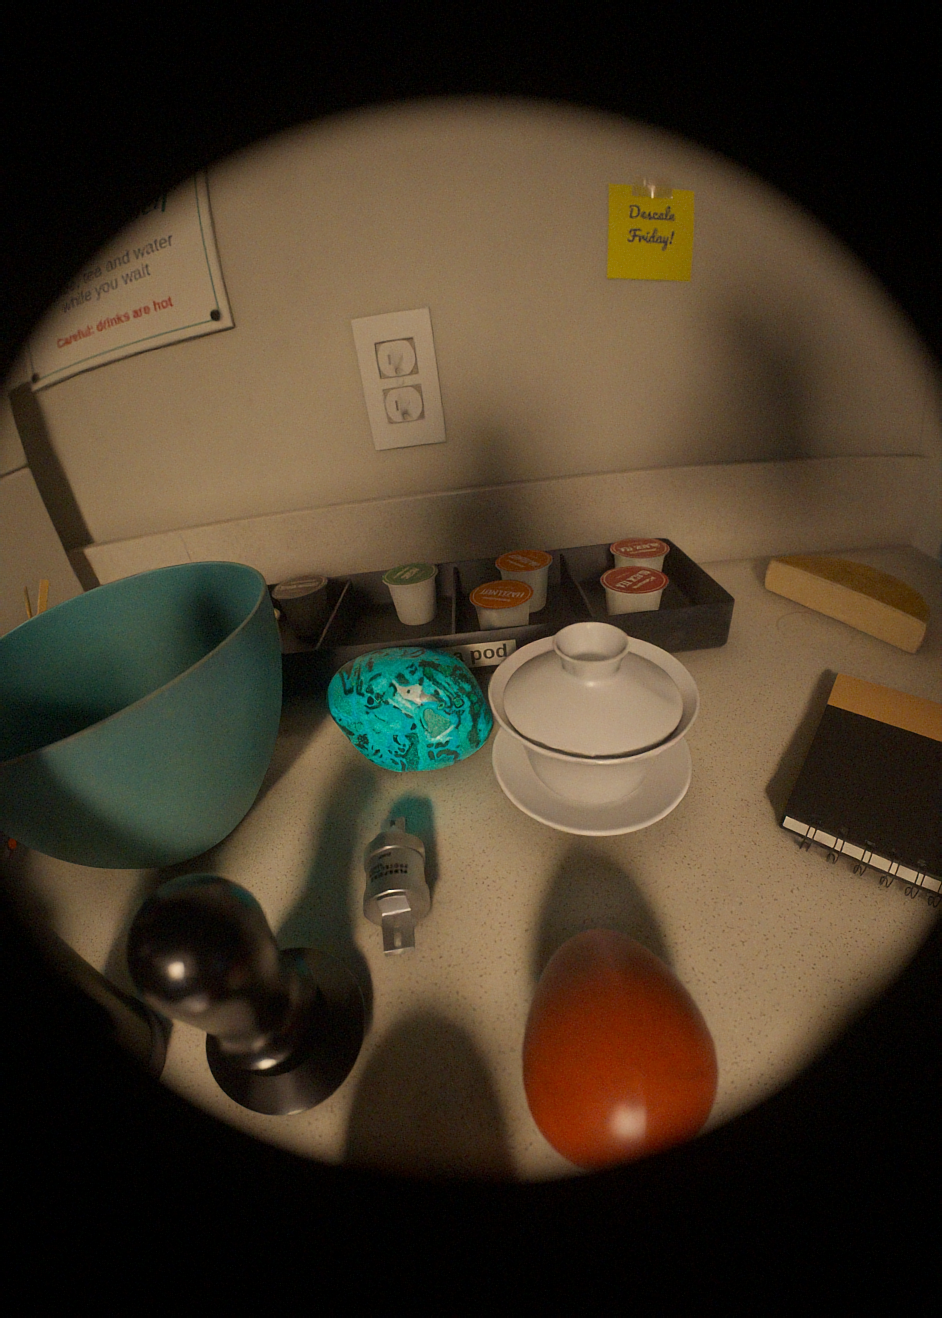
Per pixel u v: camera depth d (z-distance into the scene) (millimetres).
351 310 382
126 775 161
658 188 331
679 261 362
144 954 107
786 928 178
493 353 403
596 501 449
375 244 356
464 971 183
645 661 232
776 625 369
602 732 197
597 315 387
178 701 169
